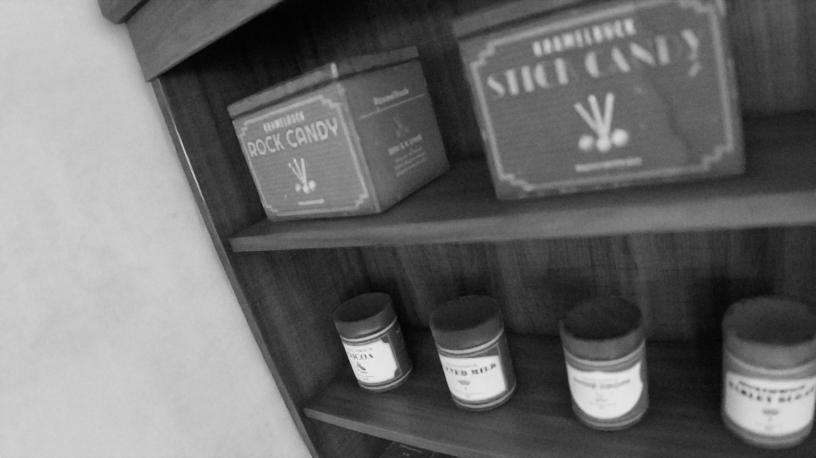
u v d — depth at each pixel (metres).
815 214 0.243
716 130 0.292
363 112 0.471
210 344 0.614
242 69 0.636
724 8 0.262
